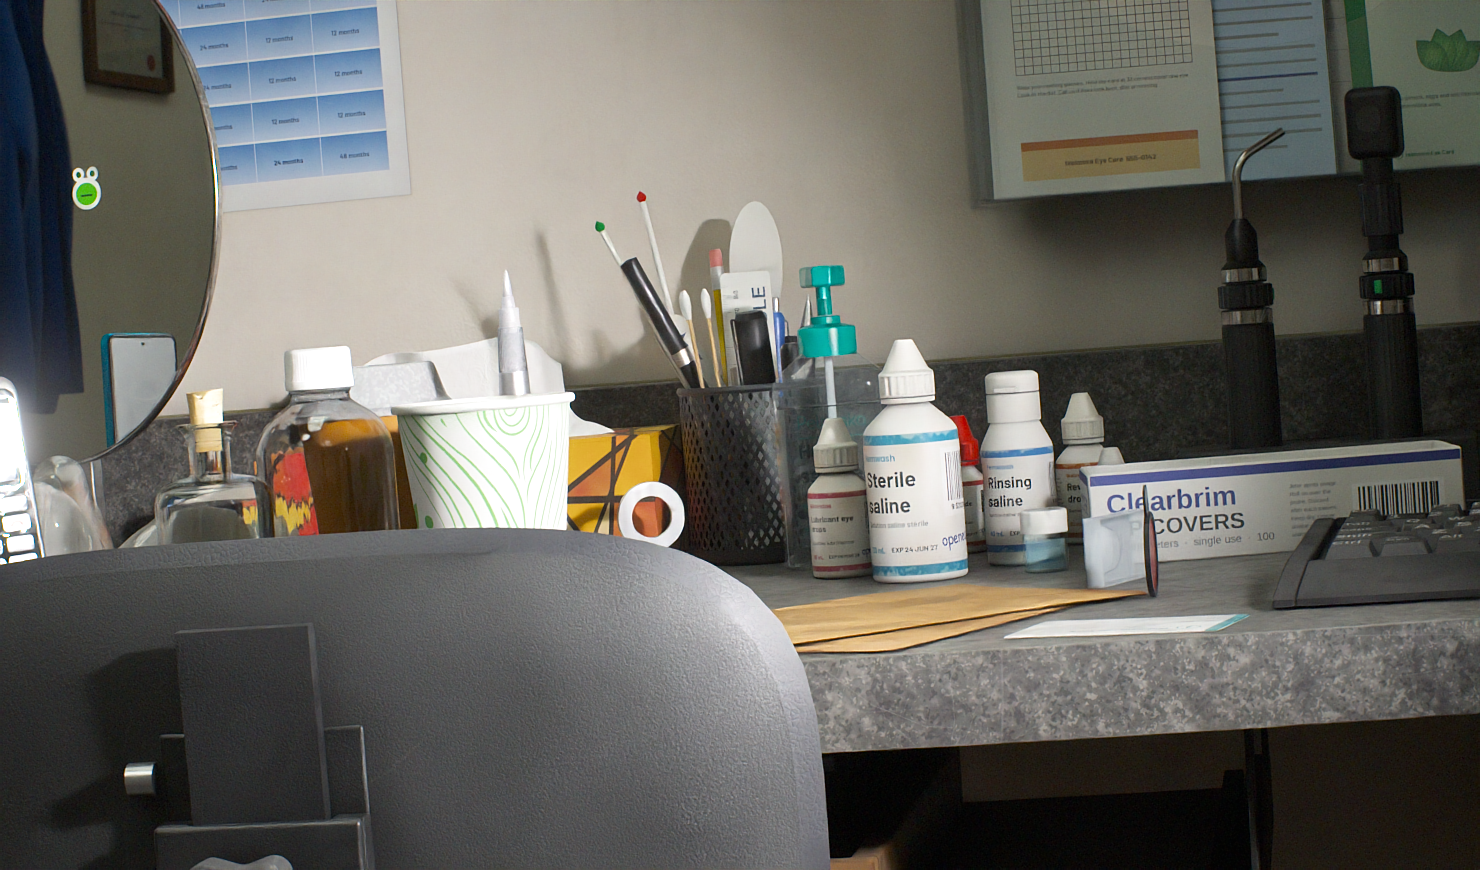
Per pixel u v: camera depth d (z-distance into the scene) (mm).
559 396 1394
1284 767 1885
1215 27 1821
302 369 1434
